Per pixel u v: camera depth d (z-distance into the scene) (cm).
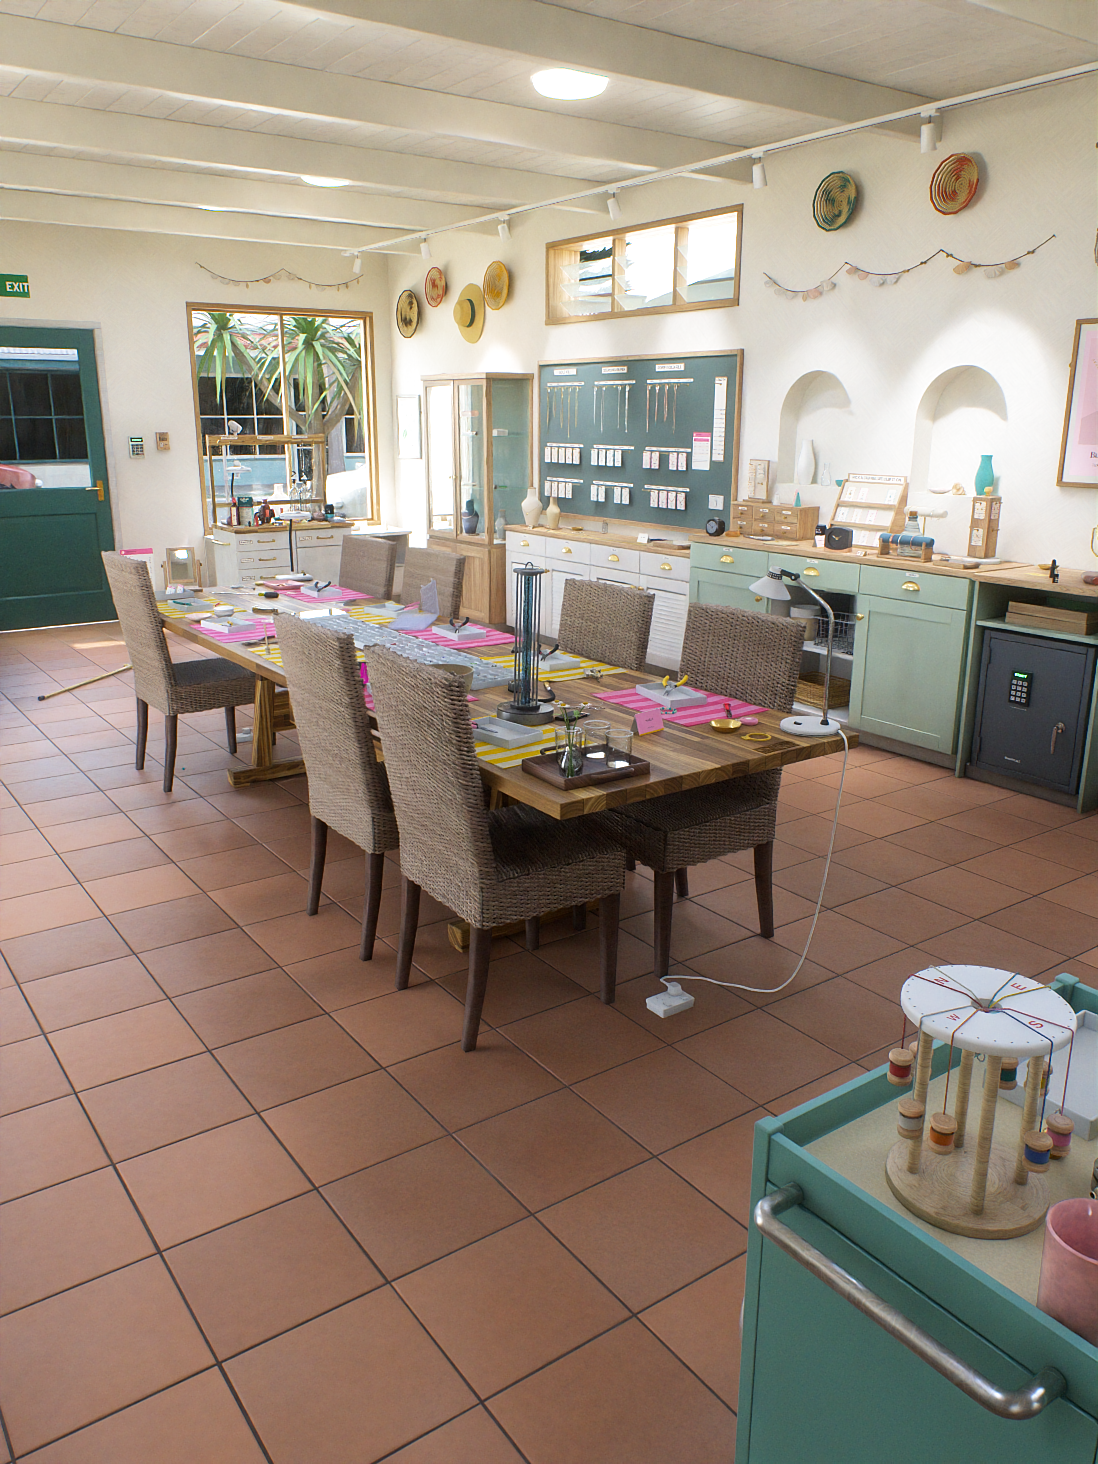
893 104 499.0
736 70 446.4
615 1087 276.9
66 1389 191.2
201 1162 249.0
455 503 844.2
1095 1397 86.0
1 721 602.2
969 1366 88.6
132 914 371.6
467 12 378.1
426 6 369.7
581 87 470.0
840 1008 313.8
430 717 270.6
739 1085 277.8
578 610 410.7
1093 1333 89.3
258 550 735.2
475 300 849.0
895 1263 100.7
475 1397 189.8
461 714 264.6
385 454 988.5
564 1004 315.7
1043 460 505.6
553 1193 239.3
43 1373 194.4
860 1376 106.3
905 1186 108.5
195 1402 188.7
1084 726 462.0
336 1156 251.1
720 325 652.4
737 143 599.4
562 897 294.5
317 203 721.1
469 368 874.0
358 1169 246.9
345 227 856.4
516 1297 211.2
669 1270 217.9
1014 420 513.9
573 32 402.1
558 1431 183.4
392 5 363.3
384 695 291.0
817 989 324.0
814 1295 109.8
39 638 822.0
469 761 270.4
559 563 764.1
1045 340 496.2
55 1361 196.8
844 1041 297.3
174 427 881.0
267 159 582.3
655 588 687.3
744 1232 228.0
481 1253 222.2
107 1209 234.3
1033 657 475.7
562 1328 204.1
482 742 297.6
